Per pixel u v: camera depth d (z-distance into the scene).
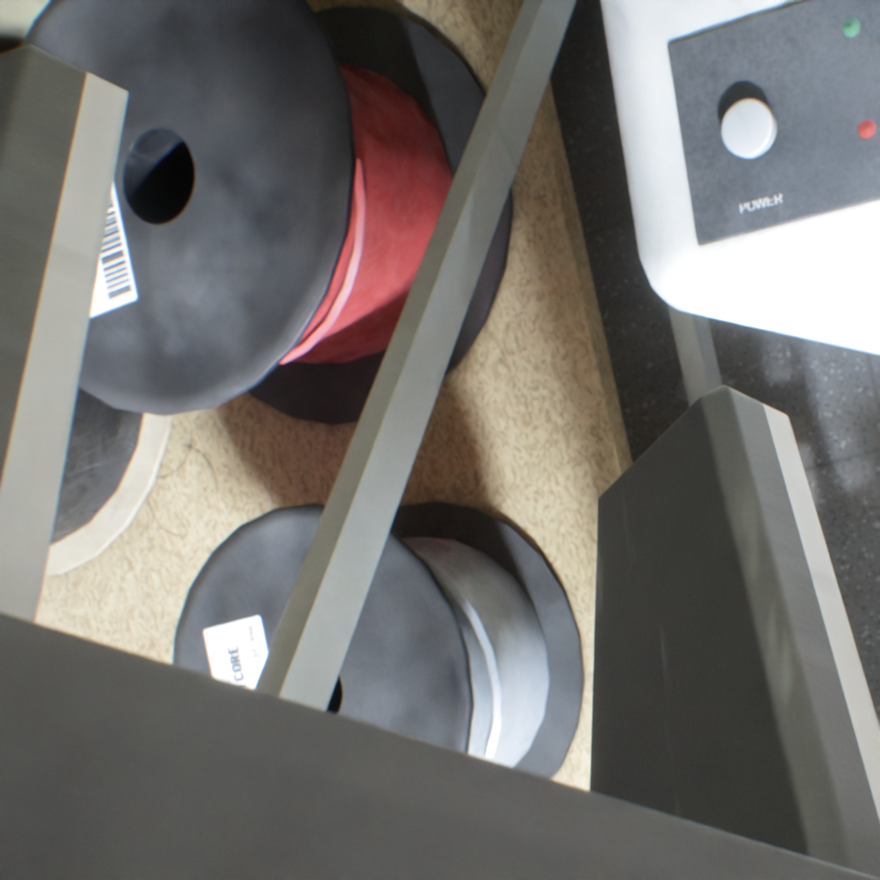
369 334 0.926
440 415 0.949
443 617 0.814
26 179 0.102
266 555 0.860
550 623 0.922
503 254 0.918
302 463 0.995
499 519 0.935
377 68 0.946
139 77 0.835
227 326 0.823
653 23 0.523
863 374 1.045
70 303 0.098
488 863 0.076
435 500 0.954
